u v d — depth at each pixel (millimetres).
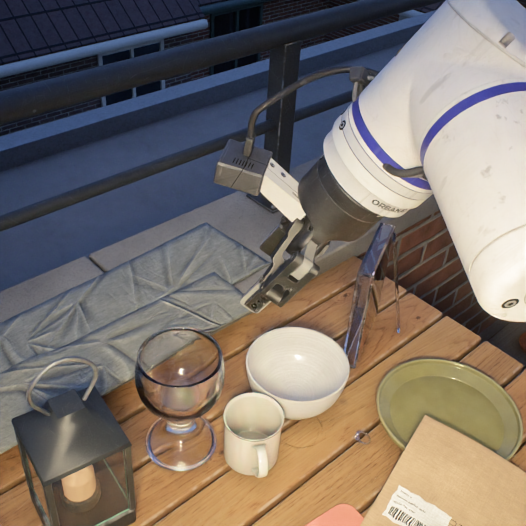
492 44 456
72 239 2586
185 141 3249
